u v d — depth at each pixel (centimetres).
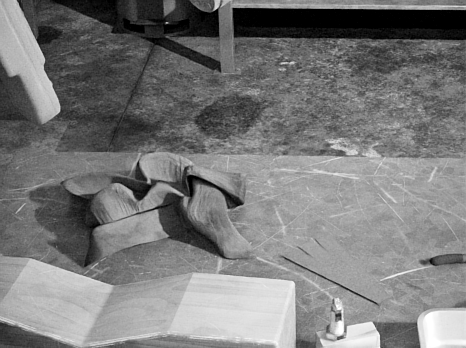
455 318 101.6
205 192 119.7
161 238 118.4
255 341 89.2
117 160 135.2
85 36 400.3
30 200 127.0
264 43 392.2
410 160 134.1
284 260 115.4
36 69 44.1
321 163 133.8
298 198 126.5
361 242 118.2
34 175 132.1
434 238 118.7
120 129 334.3
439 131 330.2
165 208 121.5
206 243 118.5
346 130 331.6
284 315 92.3
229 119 339.2
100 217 116.9
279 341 89.8
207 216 117.1
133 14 396.4
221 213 117.8
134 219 118.5
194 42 393.9
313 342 103.2
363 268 113.7
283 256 115.8
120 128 334.9
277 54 383.3
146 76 368.5
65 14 420.1
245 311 92.7
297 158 135.0
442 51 383.6
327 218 122.6
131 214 119.6
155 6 392.8
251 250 116.6
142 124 337.1
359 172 131.7
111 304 97.1
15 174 132.4
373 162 133.8
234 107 346.6
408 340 103.3
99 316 95.9
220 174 121.9
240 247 116.4
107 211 117.7
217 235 116.4
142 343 91.1
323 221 122.1
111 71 372.5
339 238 119.0
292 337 96.9
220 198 119.7
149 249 117.6
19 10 43.1
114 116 342.2
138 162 124.8
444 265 114.1
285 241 118.6
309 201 125.9
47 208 125.3
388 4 356.8
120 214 118.3
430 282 111.5
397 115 340.1
